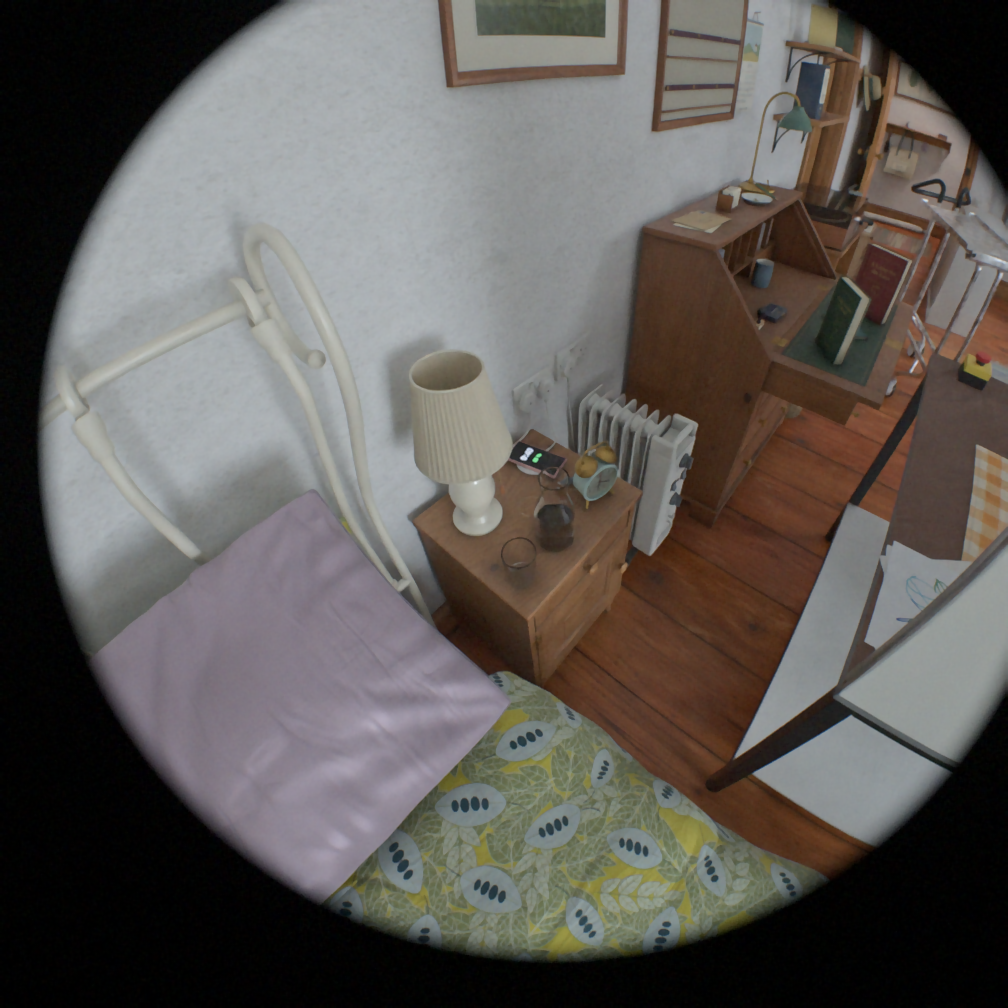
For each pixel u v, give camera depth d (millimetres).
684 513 1801
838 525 1482
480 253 878
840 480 1910
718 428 1469
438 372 832
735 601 1519
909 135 4086
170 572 648
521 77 735
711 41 1114
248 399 647
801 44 1462
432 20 586
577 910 445
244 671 454
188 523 645
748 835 1022
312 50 492
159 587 641
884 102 2723
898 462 1979
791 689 1090
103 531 540
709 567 1619
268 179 535
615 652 1405
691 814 576
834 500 1830
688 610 1501
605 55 869
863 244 3066
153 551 613
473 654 1406
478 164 778
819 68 1533
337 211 628
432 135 684
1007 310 3227
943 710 433
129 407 516
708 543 1695
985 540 698
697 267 1217
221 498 675
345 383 490
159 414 552
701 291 1249
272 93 485
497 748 613
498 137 782
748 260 1578
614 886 469
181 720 410
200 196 482
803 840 994
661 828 537
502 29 670
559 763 600
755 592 1541
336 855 403
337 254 659
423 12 569
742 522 1762
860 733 995
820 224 1818
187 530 648
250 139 494
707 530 1739
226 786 383
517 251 954
